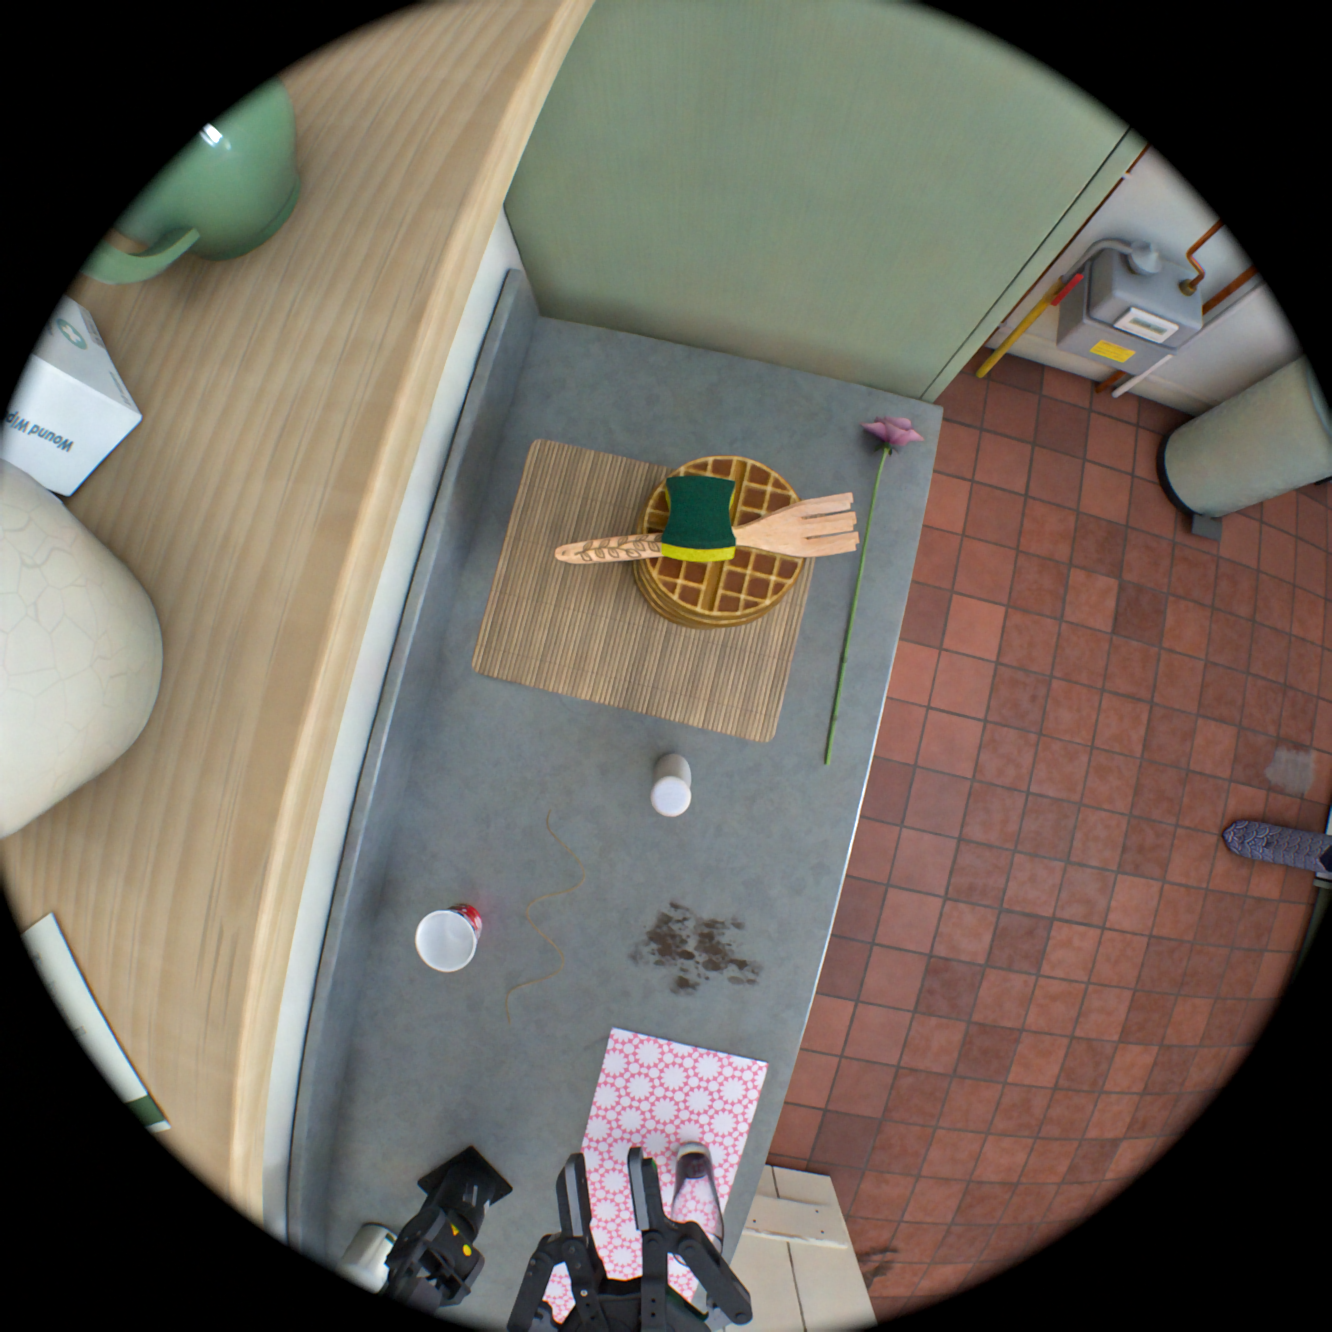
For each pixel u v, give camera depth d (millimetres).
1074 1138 1491
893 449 749
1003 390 1651
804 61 387
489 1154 692
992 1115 1504
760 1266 1131
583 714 731
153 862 182
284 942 194
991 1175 1488
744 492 629
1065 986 1527
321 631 187
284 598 188
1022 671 1592
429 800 726
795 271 626
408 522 620
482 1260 569
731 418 755
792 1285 1082
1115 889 1544
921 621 1606
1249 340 1259
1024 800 1569
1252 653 1584
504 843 721
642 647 731
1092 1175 1476
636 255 659
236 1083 177
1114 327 1206
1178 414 1640
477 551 747
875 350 728
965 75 358
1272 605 1593
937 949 1542
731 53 394
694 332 786
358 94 203
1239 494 1413
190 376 195
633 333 821
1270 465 1262
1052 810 1564
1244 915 1528
